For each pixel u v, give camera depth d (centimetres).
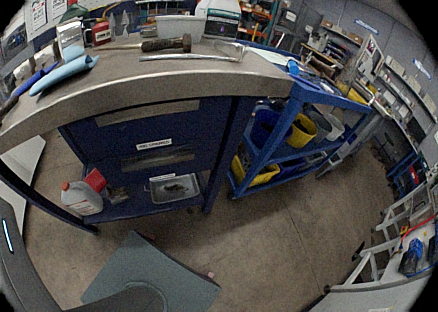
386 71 122.6
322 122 75.5
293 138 65.0
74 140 67.0
